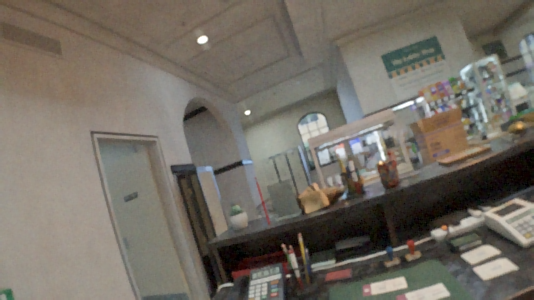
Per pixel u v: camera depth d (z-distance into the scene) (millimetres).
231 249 1153
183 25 2731
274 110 8364
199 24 2843
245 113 7608
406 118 4083
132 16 2288
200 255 2835
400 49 4009
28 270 1194
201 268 2878
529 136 605
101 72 2235
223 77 4610
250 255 1167
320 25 3708
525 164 712
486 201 709
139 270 3003
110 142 2244
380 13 3708
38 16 1608
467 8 3986
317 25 3686
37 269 1249
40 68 1592
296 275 760
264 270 891
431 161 1867
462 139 1746
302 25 3175
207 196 2868
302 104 8295
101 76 2224
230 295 762
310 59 4448
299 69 5405
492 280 399
